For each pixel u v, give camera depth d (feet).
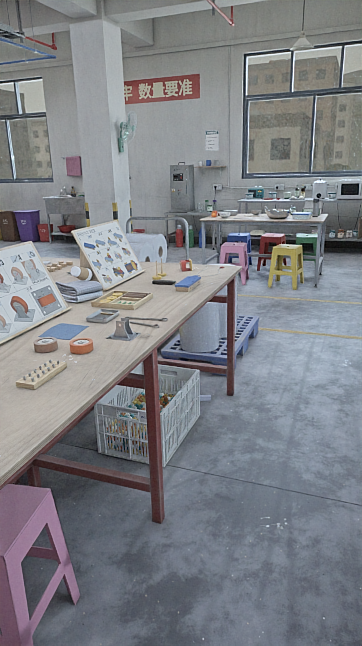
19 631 4.051
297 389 9.716
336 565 5.483
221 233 26.685
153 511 6.169
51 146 29.253
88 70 20.754
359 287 17.258
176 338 11.465
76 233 7.285
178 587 5.262
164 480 7.045
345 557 5.589
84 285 6.837
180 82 25.331
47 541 5.968
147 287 7.523
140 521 6.251
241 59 23.940
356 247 24.753
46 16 20.927
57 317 6.153
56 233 29.094
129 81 26.286
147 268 8.910
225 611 4.965
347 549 5.702
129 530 6.103
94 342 5.235
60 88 27.868
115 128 21.664
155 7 19.214
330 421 8.491
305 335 12.698
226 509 6.417
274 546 5.778
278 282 18.340
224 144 25.522
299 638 4.663
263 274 19.719
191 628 4.796
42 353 4.970
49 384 4.252
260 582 5.292
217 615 4.924
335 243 25.063
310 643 4.612
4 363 4.745
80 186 29.395
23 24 21.418
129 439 7.400
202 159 26.191
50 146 29.277
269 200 23.555
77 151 28.732
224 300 8.936
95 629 4.818
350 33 21.973
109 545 5.873
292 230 25.649
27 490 4.638
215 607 5.012
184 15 24.254
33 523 4.325
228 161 25.662
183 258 23.605
